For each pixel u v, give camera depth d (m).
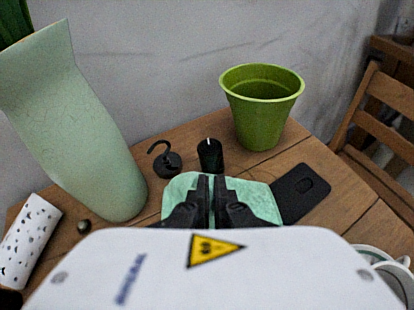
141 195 0.250
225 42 0.328
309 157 0.292
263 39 0.356
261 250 0.052
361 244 0.175
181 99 0.371
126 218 0.242
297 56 0.425
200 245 0.055
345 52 0.494
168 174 0.287
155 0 0.230
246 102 0.229
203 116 0.388
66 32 0.113
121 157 0.199
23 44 0.080
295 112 0.576
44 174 0.319
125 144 0.214
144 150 0.344
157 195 0.279
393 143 0.397
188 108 0.393
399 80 0.486
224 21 0.298
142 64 0.290
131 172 0.222
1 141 0.232
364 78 0.417
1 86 0.085
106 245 0.054
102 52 0.247
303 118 0.622
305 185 0.259
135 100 0.327
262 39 0.355
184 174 0.214
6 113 0.107
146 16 0.241
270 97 0.312
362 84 0.426
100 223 0.255
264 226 0.087
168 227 0.079
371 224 0.204
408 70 0.439
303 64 0.453
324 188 0.247
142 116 0.355
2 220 0.316
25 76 0.093
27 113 0.110
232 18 0.300
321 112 0.656
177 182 0.204
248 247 0.054
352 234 0.202
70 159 0.148
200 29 0.292
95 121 0.159
